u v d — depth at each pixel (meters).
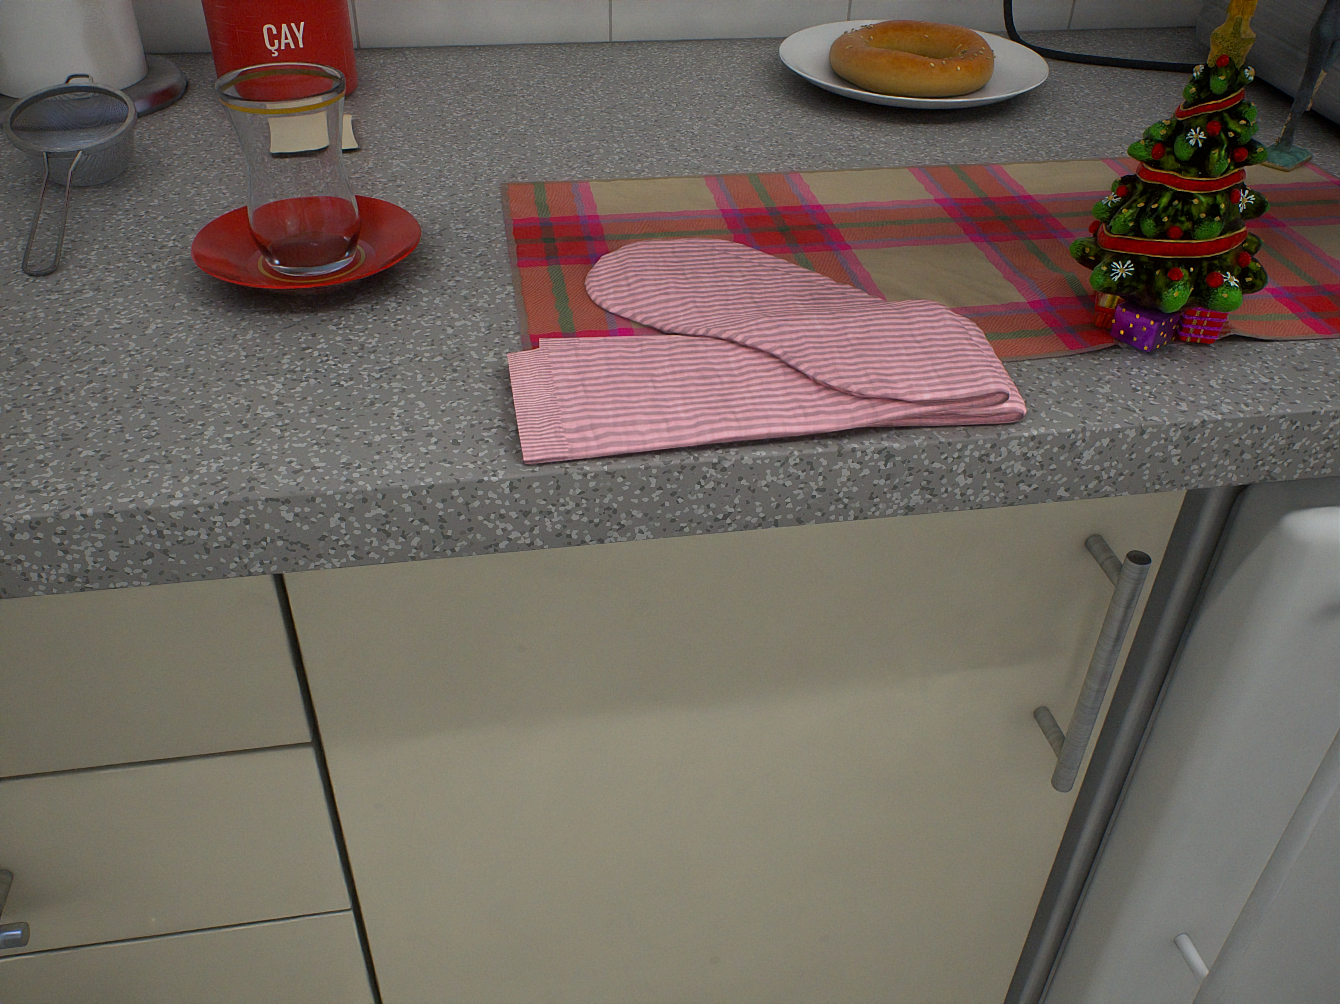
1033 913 0.819
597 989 0.779
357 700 0.584
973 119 0.827
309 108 0.542
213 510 0.456
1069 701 0.684
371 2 0.905
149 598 0.525
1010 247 0.654
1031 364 0.552
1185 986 0.821
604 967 0.765
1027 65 0.880
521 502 0.479
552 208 0.683
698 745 0.650
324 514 0.466
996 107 0.849
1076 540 0.605
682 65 0.911
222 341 0.551
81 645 0.534
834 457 0.494
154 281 0.599
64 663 0.538
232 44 0.784
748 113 0.826
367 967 0.727
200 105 0.812
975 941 0.827
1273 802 0.699
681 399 0.503
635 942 0.754
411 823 0.647
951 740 0.686
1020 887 0.795
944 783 0.710
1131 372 0.548
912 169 0.745
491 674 0.589
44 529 0.447
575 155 0.753
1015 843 0.762
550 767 0.639
